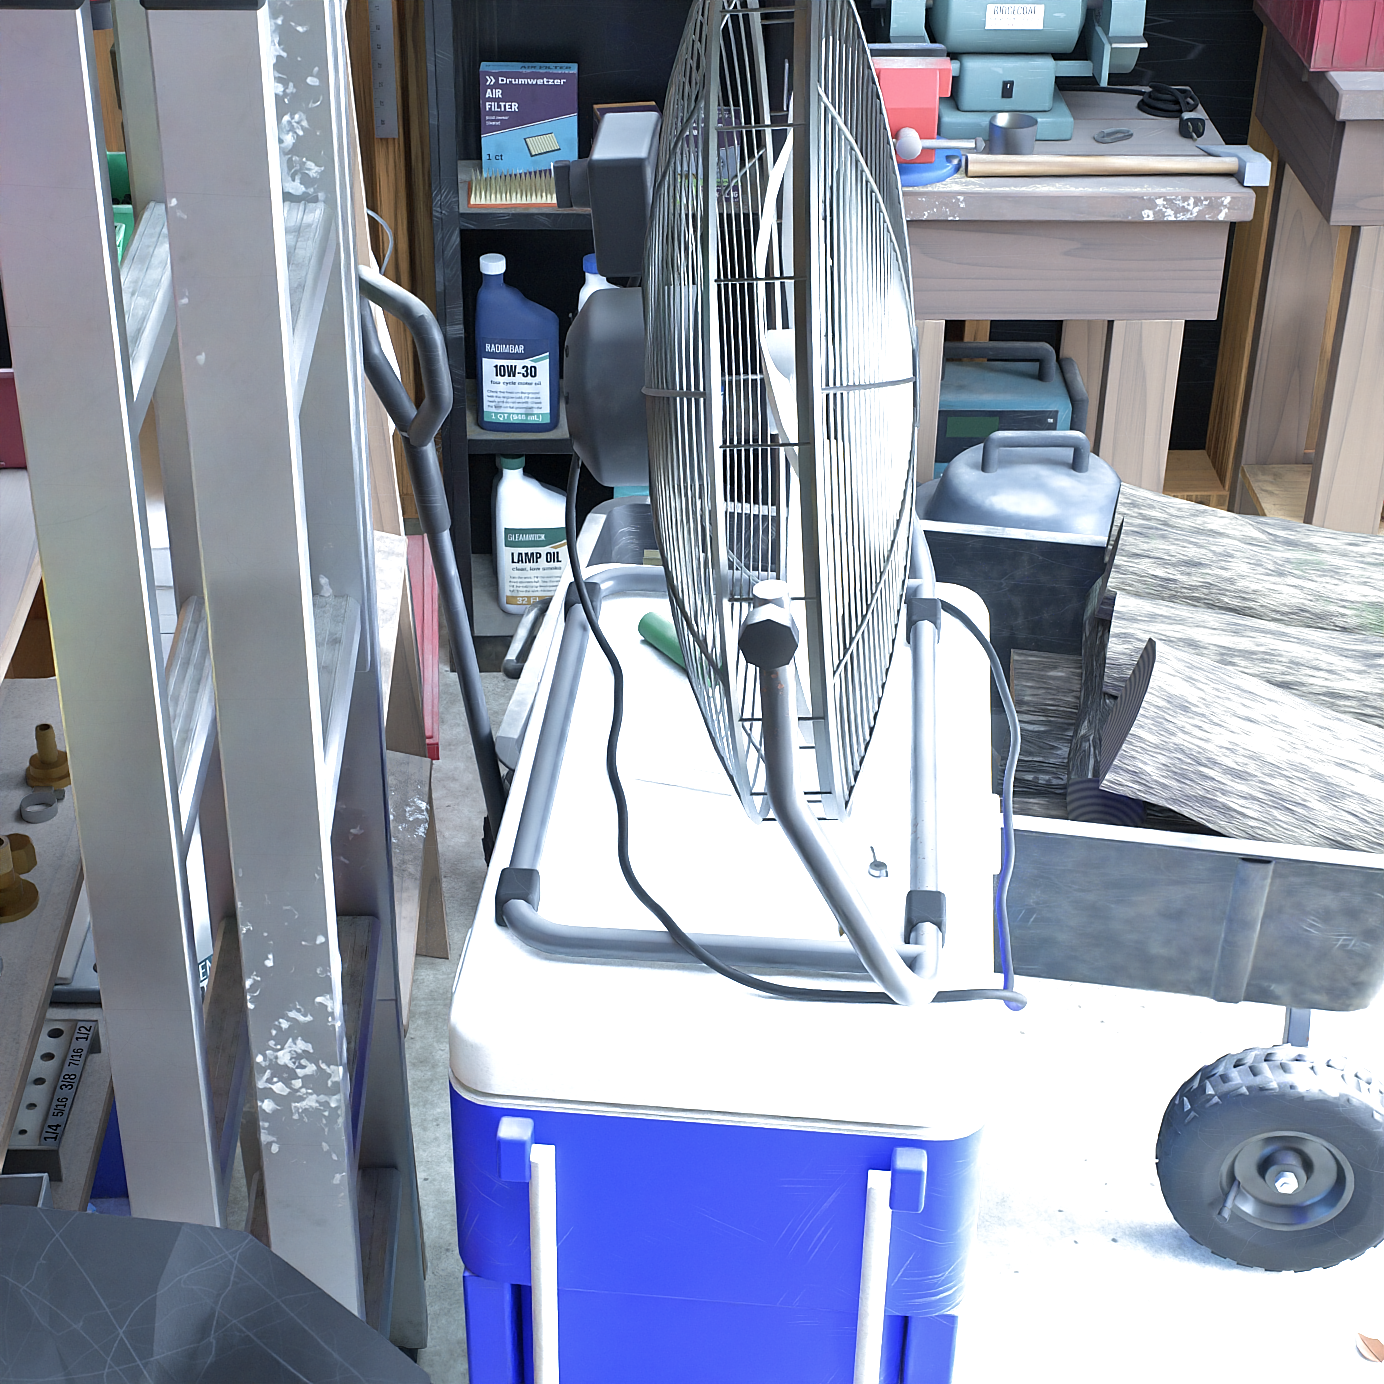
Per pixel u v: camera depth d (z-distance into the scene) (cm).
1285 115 322.0
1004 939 181.9
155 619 145.6
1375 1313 250.5
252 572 142.3
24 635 329.5
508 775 290.2
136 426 139.9
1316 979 240.3
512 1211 164.7
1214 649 248.5
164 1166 165.9
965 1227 163.2
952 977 162.3
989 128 309.7
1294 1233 250.8
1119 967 243.6
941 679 193.3
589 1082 158.2
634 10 325.6
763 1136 159.0
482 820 320.7
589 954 161.8
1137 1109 275.8
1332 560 256.7
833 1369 170.3
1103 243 307.9
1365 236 304.3
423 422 217.9
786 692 141.4
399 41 331.4
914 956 160.3
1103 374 320.2
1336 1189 248.7
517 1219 165.0
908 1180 157.2
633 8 325.5
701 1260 165.4
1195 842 230.0
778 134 291.4
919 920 163.1
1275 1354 245.7
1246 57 348.2
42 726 202.9
